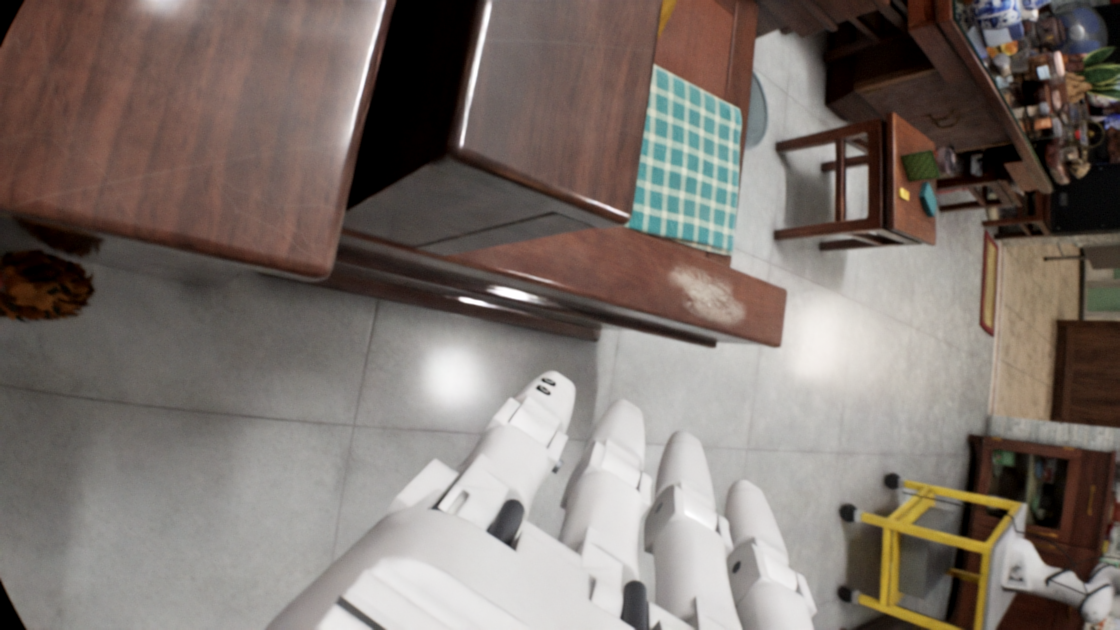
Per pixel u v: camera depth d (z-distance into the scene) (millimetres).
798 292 1841
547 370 1219
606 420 131
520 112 267
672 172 883
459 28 266
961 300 2917
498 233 393
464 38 256
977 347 3125
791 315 1816
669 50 891
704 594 83
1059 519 2860
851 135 1546
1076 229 2753
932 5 1406
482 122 255
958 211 2889
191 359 809
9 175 135
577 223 333
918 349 2513
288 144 186
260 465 871
